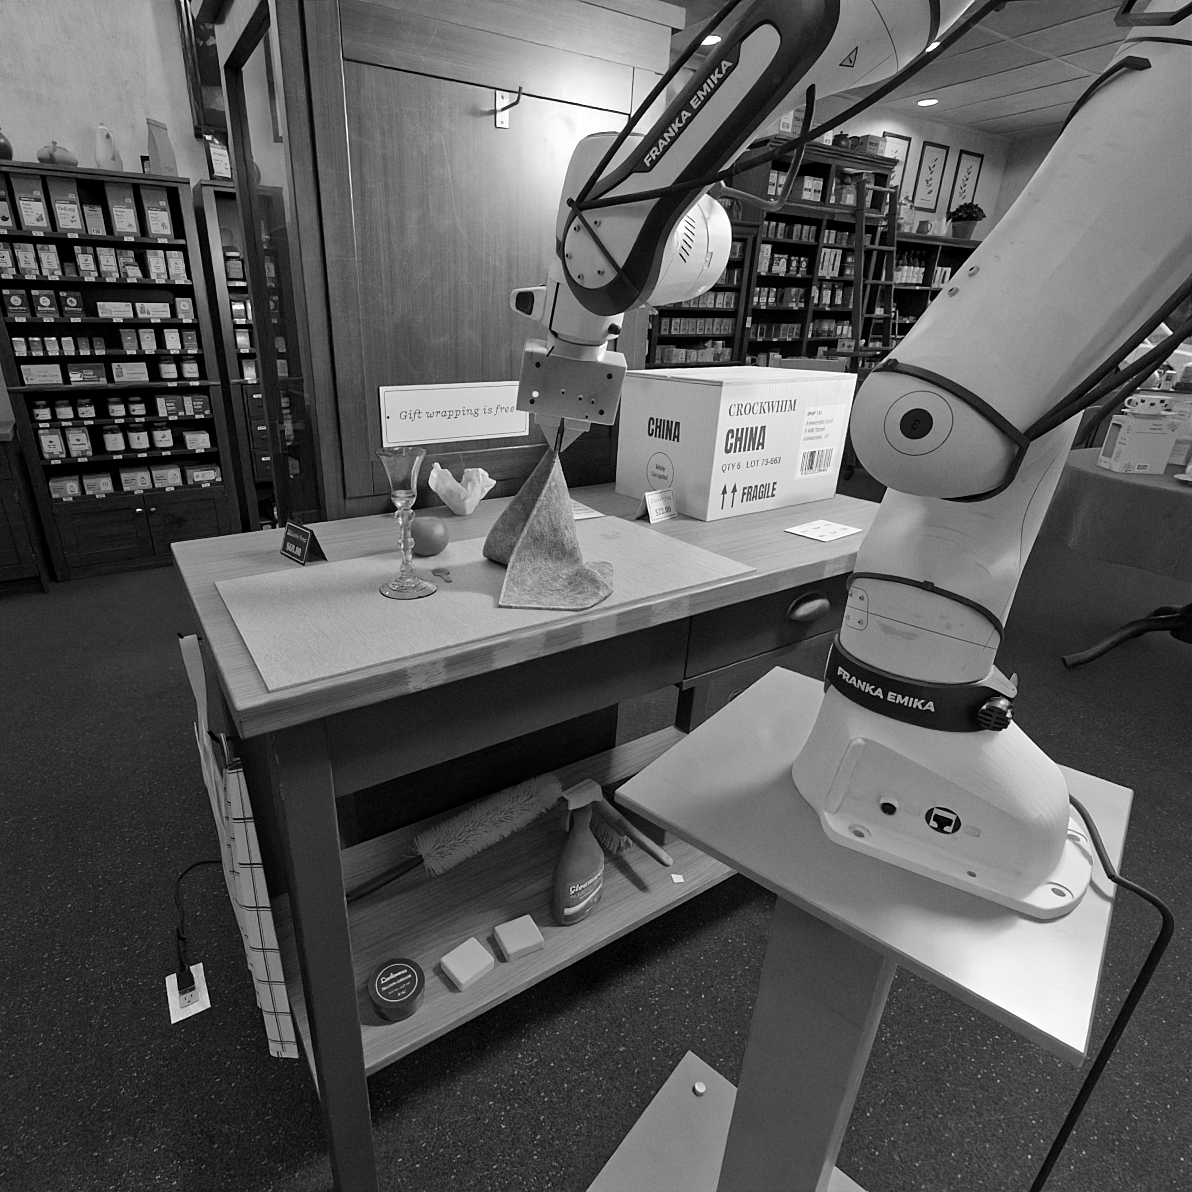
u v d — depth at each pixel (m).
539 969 1.118
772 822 0.572
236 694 0.615
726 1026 1.271
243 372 3.489
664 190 0.506
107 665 2.569
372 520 1.150
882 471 0.433
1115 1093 1.165
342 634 0.725
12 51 2.884
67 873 1.608
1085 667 2.614
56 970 1.369
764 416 1.144
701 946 1.433
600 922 1.207
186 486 3.540
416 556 0.966
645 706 2.325
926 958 0.450
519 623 0.755
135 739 2.120
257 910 0.749
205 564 0.938
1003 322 0.389
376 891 1.268
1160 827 1.784
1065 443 0.479
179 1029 1.258
